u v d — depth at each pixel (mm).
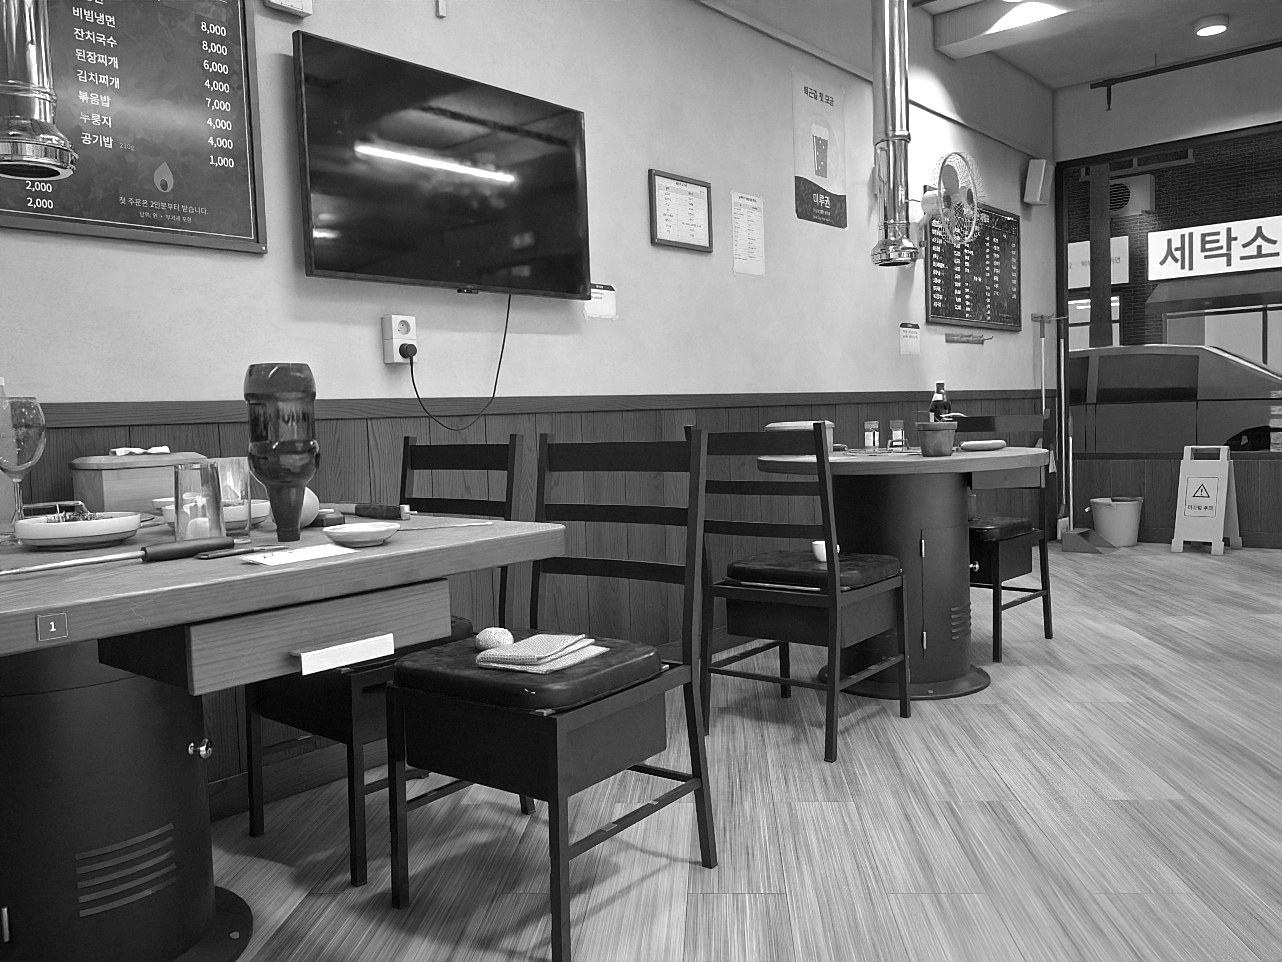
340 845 2178
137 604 1000
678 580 1979
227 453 2352
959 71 5352
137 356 2194
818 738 2769
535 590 2179
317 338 2521
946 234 5231
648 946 1718
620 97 3352
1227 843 2031
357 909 1887
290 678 2136
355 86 2505
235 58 2338
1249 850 1996
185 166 2255
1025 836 2098
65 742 1534
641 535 3466
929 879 1924
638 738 1844
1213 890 1841
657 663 1854
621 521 2090
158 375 2228
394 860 1883
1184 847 2020
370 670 1996
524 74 3030
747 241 3910
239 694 2382
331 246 2461
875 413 4711
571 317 3193
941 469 2864
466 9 2861
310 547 1246
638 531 3454
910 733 2783
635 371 3428
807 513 4273
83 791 1548
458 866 2054
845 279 4482
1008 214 5841
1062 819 2176
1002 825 2157
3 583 1089
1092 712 2910
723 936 1742
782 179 4090
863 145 4587
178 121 2241
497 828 2238
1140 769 2451
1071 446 6048
